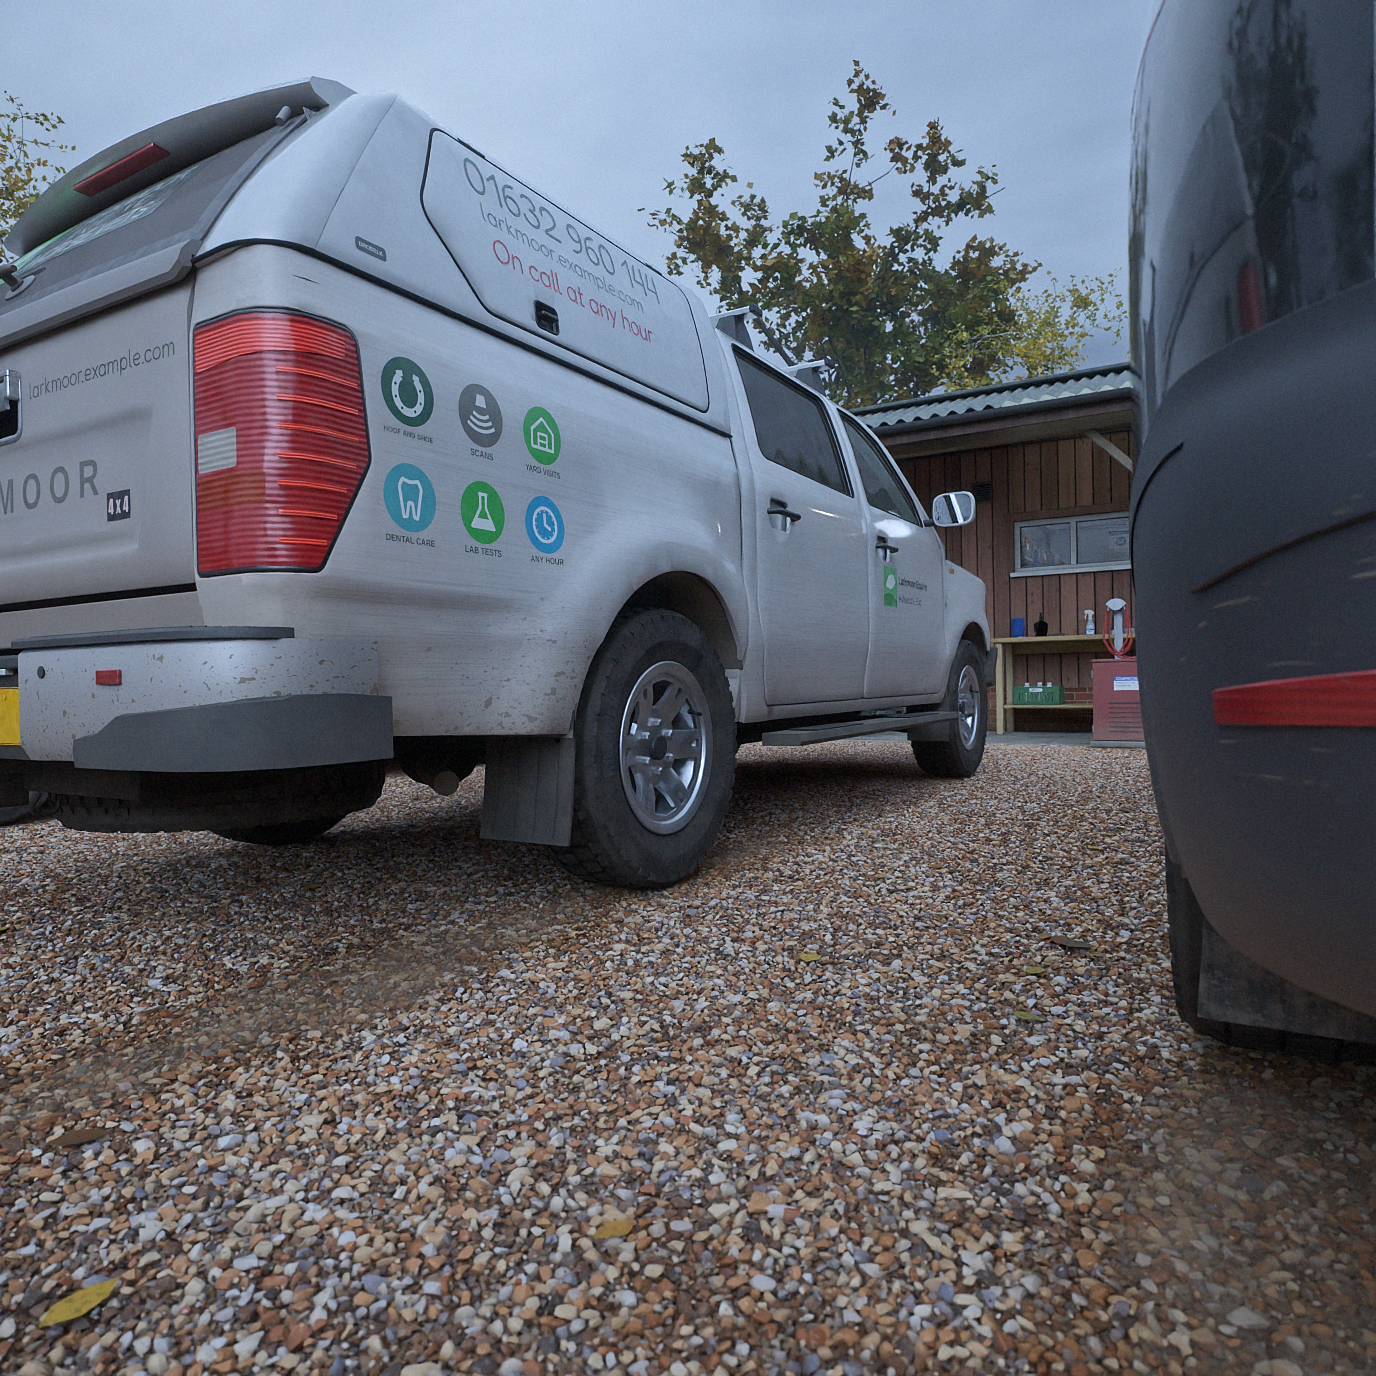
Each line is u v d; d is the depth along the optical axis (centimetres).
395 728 178.0
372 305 170.7
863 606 376.1
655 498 245.0
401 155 183.4
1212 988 105.8
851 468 383.6
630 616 244.3
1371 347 55.8
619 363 238.7
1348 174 57.5
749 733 386.8
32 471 190.1
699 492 266.0
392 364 171.9
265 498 156.7
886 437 809.6
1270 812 65.5
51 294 182.4
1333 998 69.9
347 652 162.8
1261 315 64.4
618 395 237.8
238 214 161.4
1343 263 58.4
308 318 157.4
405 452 174.2
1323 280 59.7
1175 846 104.3
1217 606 67.5
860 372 2970.6
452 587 184.1
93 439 178.7
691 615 284.2
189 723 148.0
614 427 231.9
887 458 435.8
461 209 195.3
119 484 174.7
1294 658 60.6
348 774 227.6
